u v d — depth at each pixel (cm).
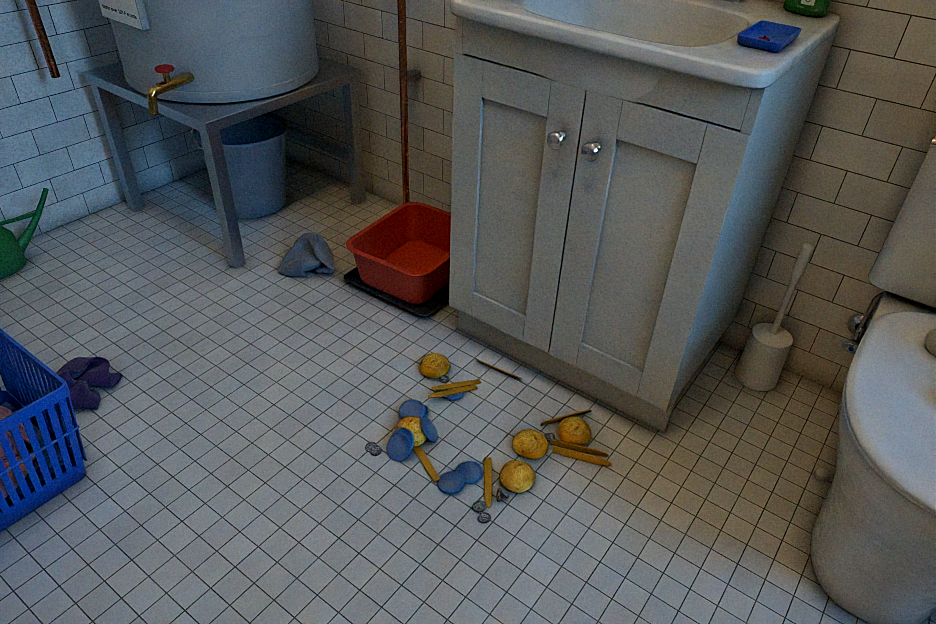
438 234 201.8
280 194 220.3
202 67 171.8
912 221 119.4
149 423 148.7
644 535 131.8
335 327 177.2
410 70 196.0
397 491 137.4
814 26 119.4
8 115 186.4
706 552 129.4
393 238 199.3
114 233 207.9
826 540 121.5
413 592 120.5
